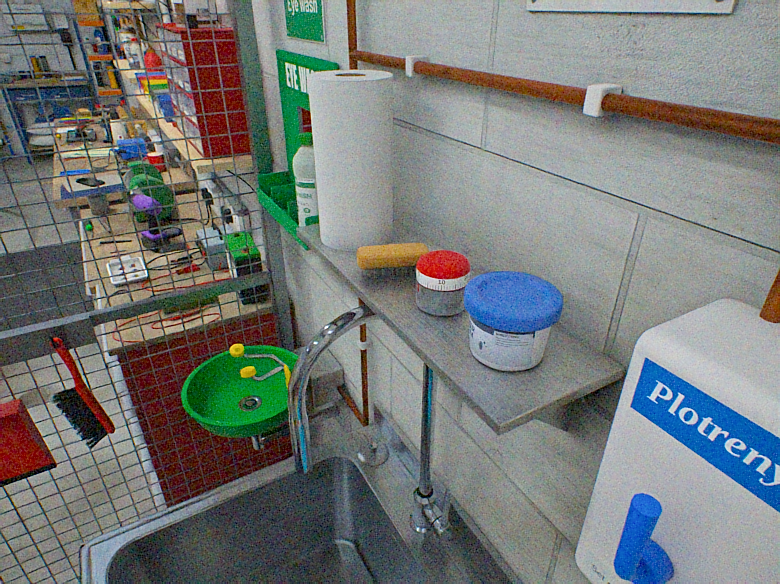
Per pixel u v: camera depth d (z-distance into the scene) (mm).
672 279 437
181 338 1459
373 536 1052
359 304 1025
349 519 1152
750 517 310
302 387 636
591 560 450
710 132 381
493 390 472
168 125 1688
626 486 392
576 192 503
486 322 466
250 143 1241
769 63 339
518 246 597
